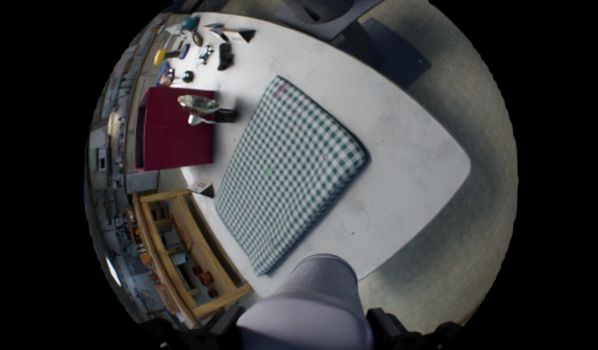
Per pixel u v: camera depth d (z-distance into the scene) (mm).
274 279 607
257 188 575
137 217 1796
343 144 401
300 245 527
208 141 691
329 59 413
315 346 65
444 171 312
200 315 1347
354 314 67
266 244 564
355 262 443
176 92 546
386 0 795
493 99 545
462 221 824
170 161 568
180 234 2211
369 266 423
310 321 68
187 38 870
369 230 417
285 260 566
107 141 2040
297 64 462
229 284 1807
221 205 687
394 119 358
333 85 420
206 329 64
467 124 748
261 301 77
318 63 430
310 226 495
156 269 1551
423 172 339
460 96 737
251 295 1984
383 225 398
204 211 801
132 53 1389
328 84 426
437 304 892
